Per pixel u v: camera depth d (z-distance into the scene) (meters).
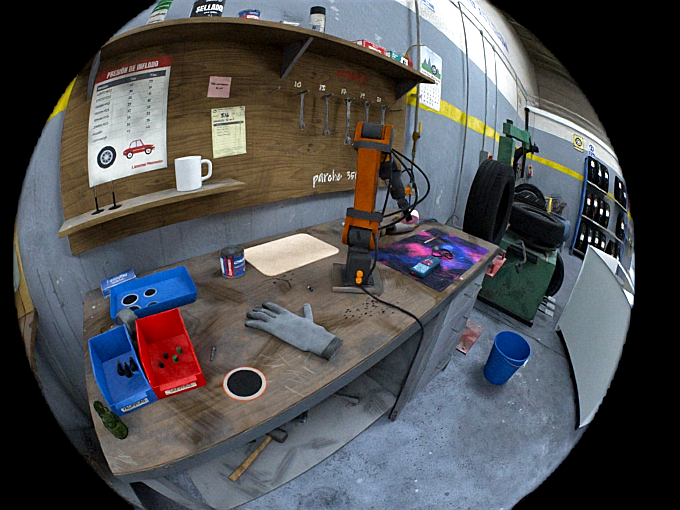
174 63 0.551
